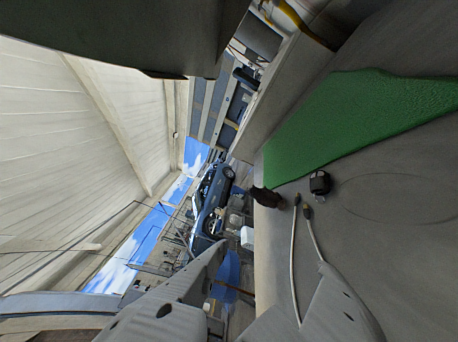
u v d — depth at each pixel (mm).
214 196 3849
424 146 157
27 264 3672
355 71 294
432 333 121
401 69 222
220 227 1729
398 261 138
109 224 5532
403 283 133
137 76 3723
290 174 332
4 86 2195
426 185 143
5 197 2693
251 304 1188
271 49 701
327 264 63
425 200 140
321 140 283
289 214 279
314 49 432
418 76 194
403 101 191
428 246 130
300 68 466
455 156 141
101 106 3087
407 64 219
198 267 63
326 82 376
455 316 117
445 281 122
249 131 698
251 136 719
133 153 4321
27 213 3047
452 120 155
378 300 141
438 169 144
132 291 1296
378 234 152
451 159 142
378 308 140
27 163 2655
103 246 5362
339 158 228
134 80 3681
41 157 2745
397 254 139
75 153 3141
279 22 635
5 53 2142
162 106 5265
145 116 4584
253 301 1210
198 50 294
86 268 5093
